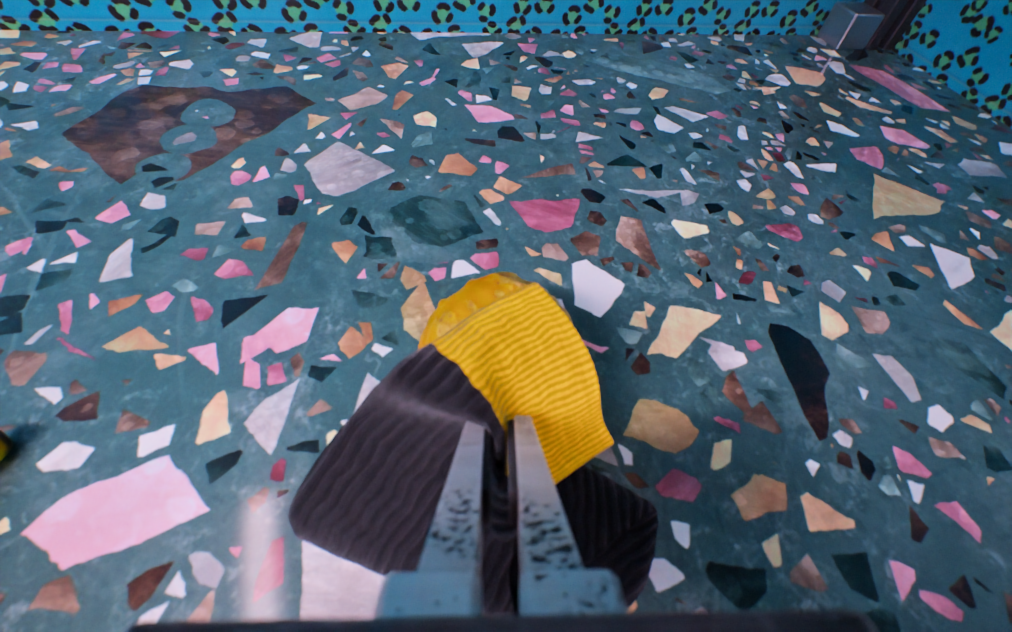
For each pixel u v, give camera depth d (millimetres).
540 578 79
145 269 253
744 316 278
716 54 502
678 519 202
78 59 370
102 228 268
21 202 273
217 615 166
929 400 254
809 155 396
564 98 411
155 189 291
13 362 214
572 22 487
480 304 172
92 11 389
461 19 460
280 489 193
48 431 197
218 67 384
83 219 270
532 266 284
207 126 335
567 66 449
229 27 420
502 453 127
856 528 208
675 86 447
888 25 534
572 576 80
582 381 153
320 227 286
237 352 229
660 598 183
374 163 329
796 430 235
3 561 169
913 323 288
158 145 317
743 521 205
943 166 408
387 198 308
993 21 470
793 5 531
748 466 220
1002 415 253
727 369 253
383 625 60
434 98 389
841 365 263
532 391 144
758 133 409
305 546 181
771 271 304
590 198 330
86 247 258
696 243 313
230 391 216
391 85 395
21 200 274
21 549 171
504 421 131
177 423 205
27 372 212
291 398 217
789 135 413
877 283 307
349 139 343
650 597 183
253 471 196
